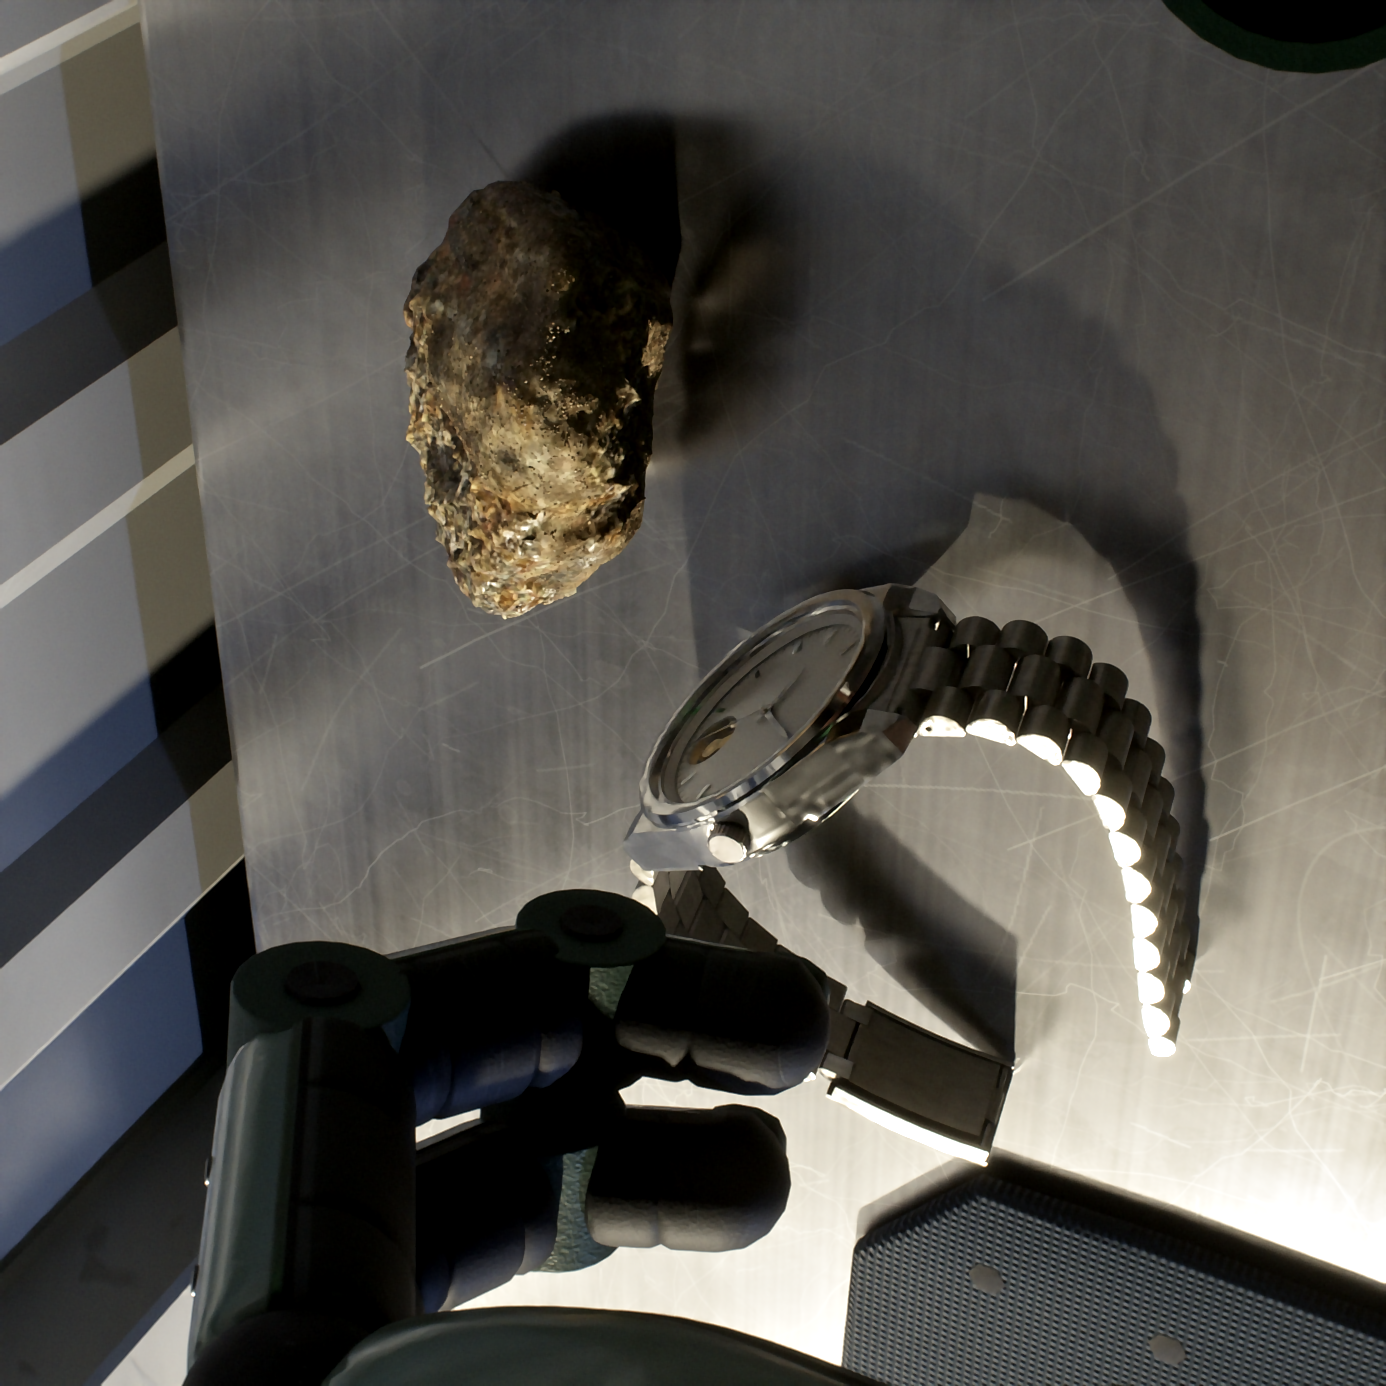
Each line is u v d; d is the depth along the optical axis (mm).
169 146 370
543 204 324
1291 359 305
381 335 370
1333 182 291
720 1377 142
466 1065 197
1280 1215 378
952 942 380
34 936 424
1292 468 313
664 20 321
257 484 398
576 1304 470
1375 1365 377
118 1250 470
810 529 352
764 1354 145
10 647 408
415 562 391
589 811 401
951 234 318
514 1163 205
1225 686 334
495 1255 203
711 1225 207
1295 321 302
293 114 356
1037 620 342
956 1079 381
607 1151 208
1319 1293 380
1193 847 350
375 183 356
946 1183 407
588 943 206
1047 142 305
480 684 398
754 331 339
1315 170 292
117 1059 469
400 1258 170
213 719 463
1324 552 317
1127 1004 370
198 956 485
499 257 325
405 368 345
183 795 454
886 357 332
